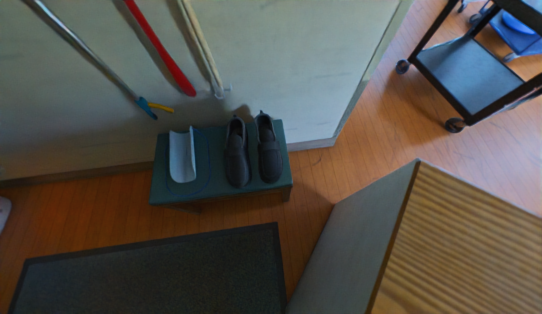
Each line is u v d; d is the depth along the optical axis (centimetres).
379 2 50.6
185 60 58.3
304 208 115.8
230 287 99.9
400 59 164.0
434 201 39.7
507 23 158.1
